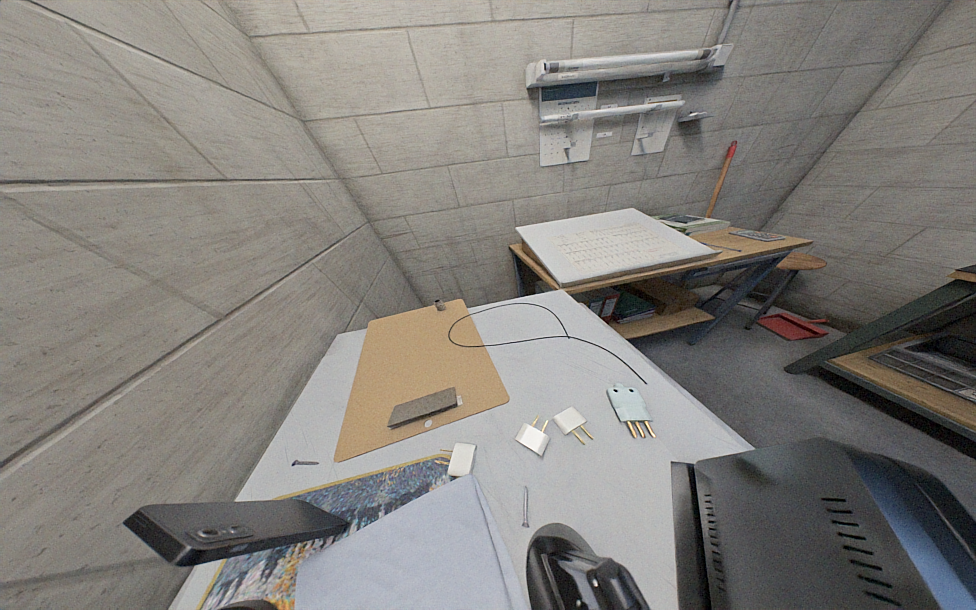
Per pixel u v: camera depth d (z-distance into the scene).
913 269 1.031
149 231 0.239
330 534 0.183
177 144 0.297
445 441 0.256
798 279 1.402
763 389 1.064
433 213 0.941
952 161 0.879
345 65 0.602
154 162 0.265
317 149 0.683
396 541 0.185
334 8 0.535
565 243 0.828
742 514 0.137
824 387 1.038
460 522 0.189
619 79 0.751
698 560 0.161
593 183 0.999
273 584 0.176
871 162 1.040
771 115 0.951
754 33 0.741
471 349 0.381
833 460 0.103
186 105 0.328
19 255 0.164
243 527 0.141
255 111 0.469
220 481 0.226
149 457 0.189
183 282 0.253
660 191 1.105
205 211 0.302
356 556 0.179
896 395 0.829
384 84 0.643
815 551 0.098
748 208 1.323
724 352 1.274
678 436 0.233
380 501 0.214
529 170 0.899
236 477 0.239
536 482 0.213
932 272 0.991
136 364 0.200
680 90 0.813
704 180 1.115
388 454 0.251
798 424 0.921
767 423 0.937
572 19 0.631
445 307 0.505
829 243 1.237
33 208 0.177
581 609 0.117
